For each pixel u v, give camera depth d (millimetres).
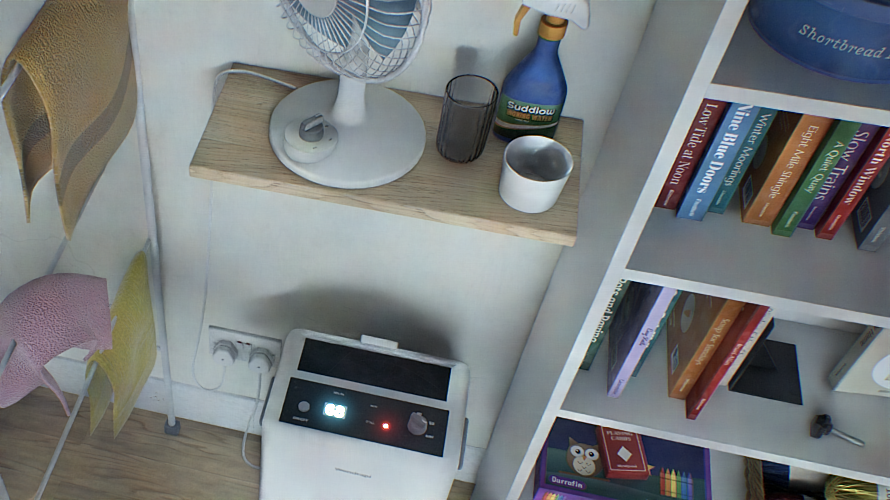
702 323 1318
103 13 1173
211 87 1487
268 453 1647
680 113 972
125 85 1292
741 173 1166
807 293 1138
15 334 1183
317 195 1279
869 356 1348
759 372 1431
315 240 1682
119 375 1578
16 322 1184
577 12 1172
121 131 1304
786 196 1165
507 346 1763
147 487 2097
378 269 1697
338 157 1275
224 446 2161
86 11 1138
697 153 1151
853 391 1409
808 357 1452
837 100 937
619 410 1392
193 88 1497
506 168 1220
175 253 1802
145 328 1679
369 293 1750
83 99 1162
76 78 1122
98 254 1862
